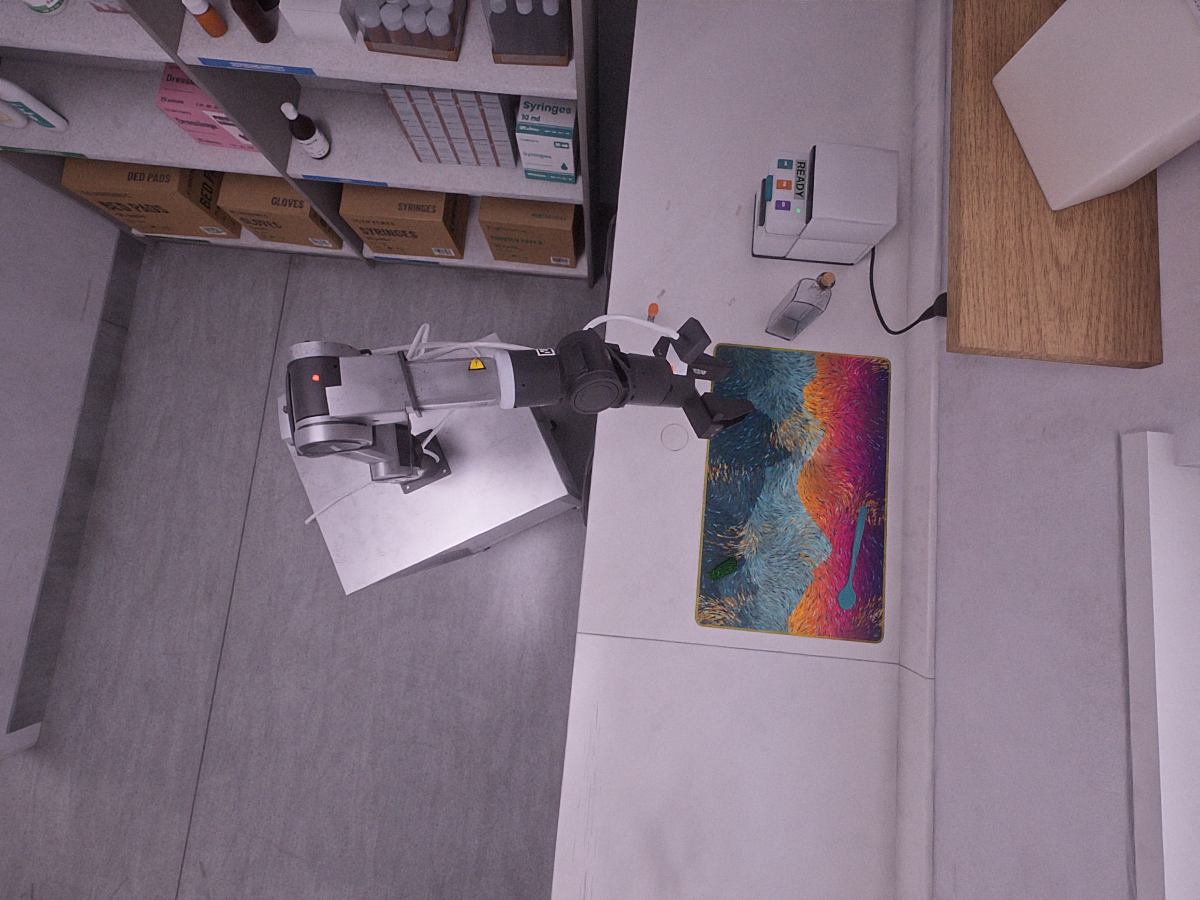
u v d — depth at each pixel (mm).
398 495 837
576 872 765
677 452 840
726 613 807
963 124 497
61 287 1595
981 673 651
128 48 992
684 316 868
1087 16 412
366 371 425
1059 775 534
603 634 808
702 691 796
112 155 1333
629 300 871
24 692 1595
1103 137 426
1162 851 416
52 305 1575
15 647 1563
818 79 922
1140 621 447
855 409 847
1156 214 485
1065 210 486
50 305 1570
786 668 800
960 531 712
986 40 507
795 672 799
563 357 483
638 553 821
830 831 772
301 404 419
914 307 848
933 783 716
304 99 1353
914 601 775
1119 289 476
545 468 843
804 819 774
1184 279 460
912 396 829
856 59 927
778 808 776
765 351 859
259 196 1556
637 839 770
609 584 815
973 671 664
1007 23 509
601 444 842
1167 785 421
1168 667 432
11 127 1338
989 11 511
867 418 845
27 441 1542
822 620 807
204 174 1588
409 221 1532
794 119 912
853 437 842
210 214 1619
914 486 801
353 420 431
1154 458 454
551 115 1175
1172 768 423
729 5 939
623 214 890
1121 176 448
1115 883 471
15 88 1225
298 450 433
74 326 1643
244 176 1564
